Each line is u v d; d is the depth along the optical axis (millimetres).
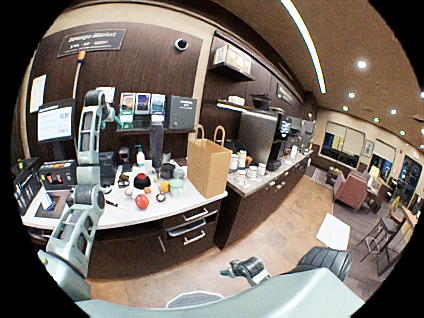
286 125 1090
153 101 759
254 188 790
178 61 770
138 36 476
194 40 756
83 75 330
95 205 171
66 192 260
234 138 1466
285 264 796
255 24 958
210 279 673
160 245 540
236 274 273
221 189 672
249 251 1024
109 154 590
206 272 744
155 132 412
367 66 470
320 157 4128
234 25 879
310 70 1669
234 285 620
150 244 489
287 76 1913
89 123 202
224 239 943
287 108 2252
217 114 1192
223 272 324
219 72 988
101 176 518
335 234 1000
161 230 516
